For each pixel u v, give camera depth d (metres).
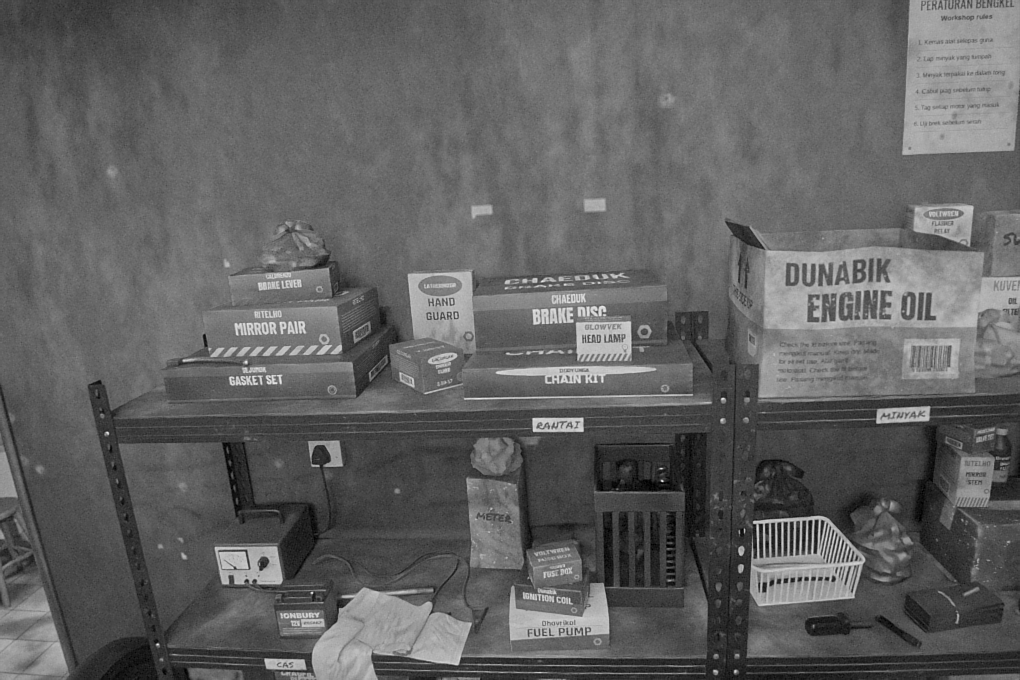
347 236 1.619
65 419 1.823
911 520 1.667
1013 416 1.111
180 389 1.329
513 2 1.453
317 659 1.365
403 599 1.531
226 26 1.521
